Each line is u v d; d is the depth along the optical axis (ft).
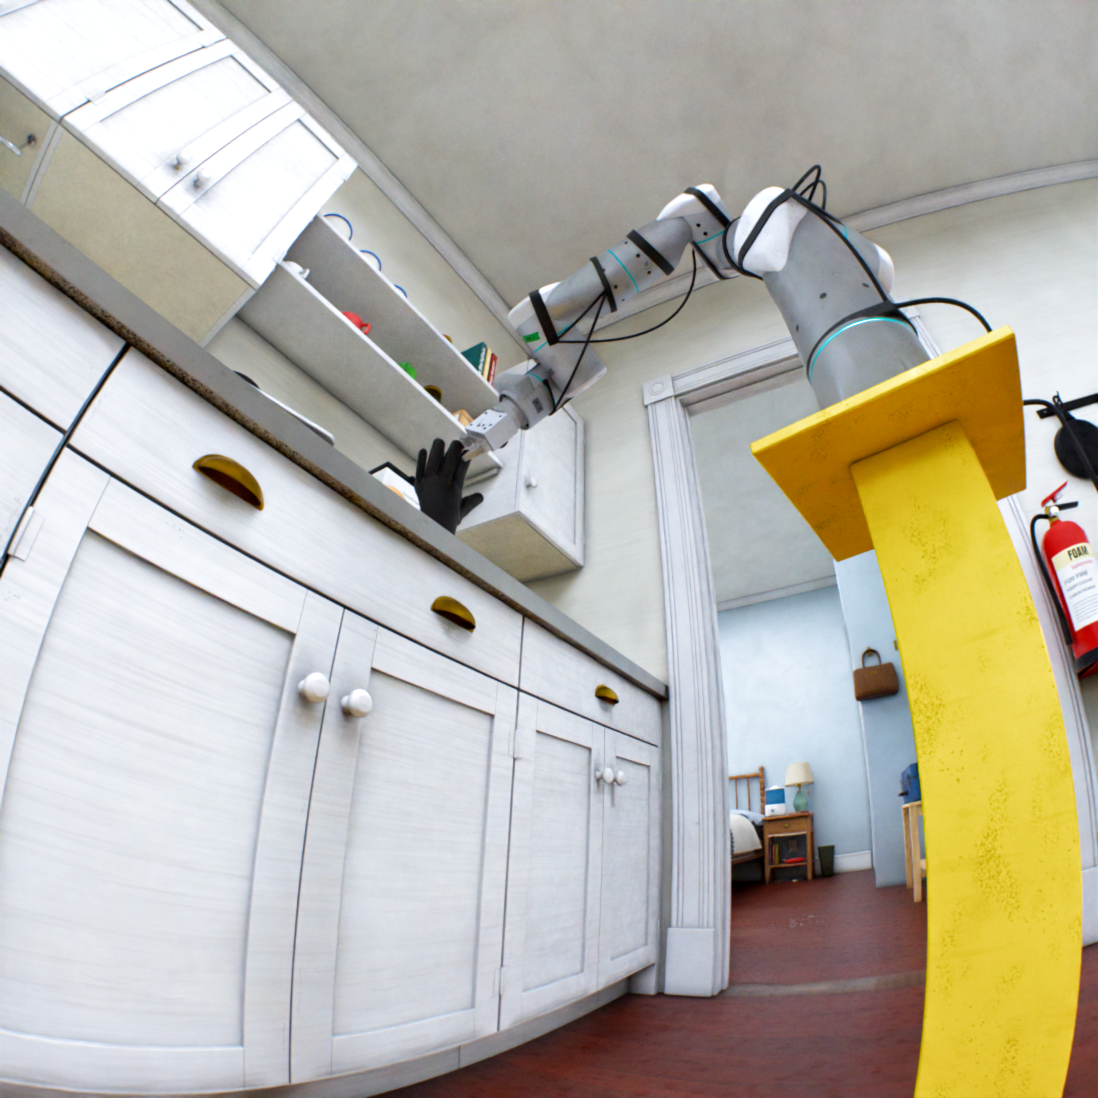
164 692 1.449
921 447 1.114
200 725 1.528
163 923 1.148
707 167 6.101
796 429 1.192
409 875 2.078
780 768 14.357
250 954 1.328
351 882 1.822
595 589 6.189
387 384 4.867
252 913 1.406
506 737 2.911
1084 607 2.721
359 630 2.237
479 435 3.408
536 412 3.485
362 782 2.044
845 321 1.369
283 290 3.894
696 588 5.403
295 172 3.633
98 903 1.000
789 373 6.201
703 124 5.547
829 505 1.420
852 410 1.096
